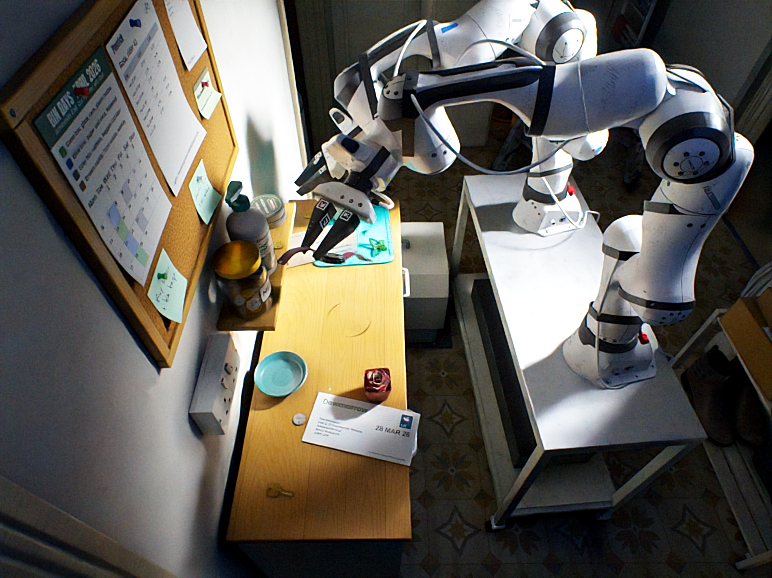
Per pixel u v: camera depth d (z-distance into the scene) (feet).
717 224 8.653
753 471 5.565
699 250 2.887
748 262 8.075
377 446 3.181
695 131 2.186
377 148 2.866
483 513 5.558
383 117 2.609
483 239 4.967
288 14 8.087
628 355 3.756
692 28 8.735
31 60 1.366
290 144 5.256
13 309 1.317
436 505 5.608
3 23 1.290
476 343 6.151
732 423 5.874
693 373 6.047
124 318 1.875
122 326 1.861
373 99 3.358
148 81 1.993
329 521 2.899
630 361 3.797
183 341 2.425
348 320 3.832
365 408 3.350
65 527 1.449
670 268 2.899
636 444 3.644
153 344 2.015
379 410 3.342
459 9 8.033
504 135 10.238
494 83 2.387
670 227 2.782
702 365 5.874
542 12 3.277
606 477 5.107
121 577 1.785
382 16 8.101
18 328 1.334
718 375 5.685
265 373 3.488
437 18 8.135
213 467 2.849
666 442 3.664
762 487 5.454
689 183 2.475
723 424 5.728
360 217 2.836
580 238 4.987
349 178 2.900
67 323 1.539
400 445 3.187
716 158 2.241
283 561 3.423
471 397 6.476
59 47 1.430
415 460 5.936
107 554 1.668
